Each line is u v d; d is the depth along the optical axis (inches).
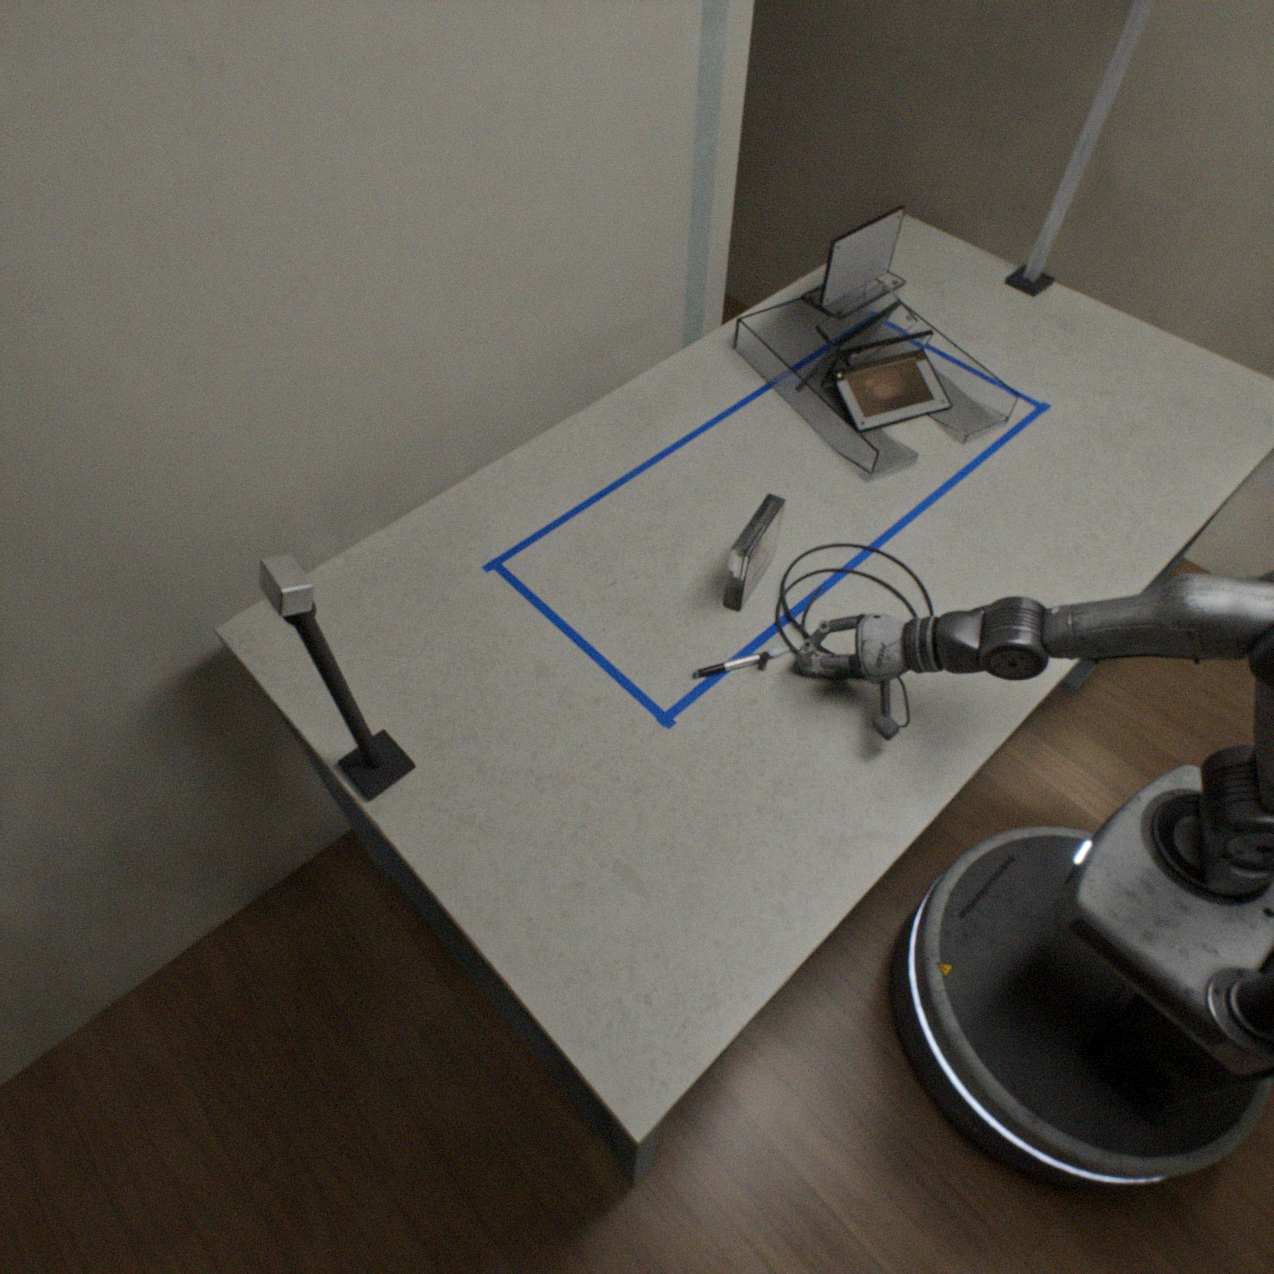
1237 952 37.08
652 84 44.24
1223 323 71.09
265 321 37.63
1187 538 44.47
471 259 43.07
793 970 31.73
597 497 46.24
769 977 31.56
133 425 36.42
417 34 34.74
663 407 50.68
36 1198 53.70
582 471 47.45
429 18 34.69
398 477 48.62
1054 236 55.37
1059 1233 52.62
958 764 36.74
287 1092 57.09
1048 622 32.18
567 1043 30.24
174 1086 57.33
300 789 60.23
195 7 29.26
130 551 39.91
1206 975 36.51
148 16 28.55
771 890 33.48
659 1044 30.22
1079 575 43.00
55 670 41.03
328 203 36.39
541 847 34.52
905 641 34.78
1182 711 74.52
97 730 44.91
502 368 49.04
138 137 30.37
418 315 42.92
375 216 38.19
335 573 43.07
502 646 40.41
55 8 26.88
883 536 44.56
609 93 42.77
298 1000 60.49
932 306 56.73
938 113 78.93
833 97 85.77
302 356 39.89
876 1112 56.40
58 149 29.03
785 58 87.35
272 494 43.42
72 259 31.23
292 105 33.15
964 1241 52.37
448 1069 57.89
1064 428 49.55
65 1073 57.81
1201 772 38.18
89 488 36.78
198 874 58.16
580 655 40.10
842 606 41.83
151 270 33.25
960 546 44.15
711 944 32.26
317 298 38.65
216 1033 59.24
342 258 38.32
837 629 37.45
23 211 29.40
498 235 43.32
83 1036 59.16
